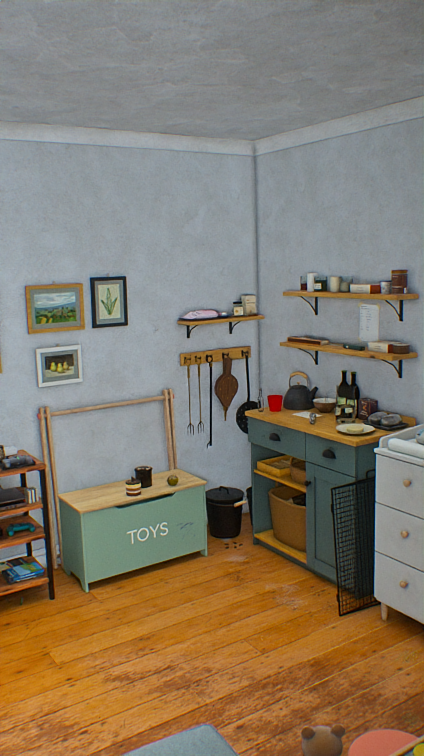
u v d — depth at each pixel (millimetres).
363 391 4017
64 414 4053
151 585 3861
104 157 4026
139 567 3967
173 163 4278
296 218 4329
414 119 3484
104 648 3235
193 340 4517
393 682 2901
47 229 3893
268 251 4603
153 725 2678
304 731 1885
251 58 2641
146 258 4257
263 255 4653
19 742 2598
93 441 4212
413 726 2620
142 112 3537
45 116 3549
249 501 4645
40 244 3882
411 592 3186
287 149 4323
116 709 2783
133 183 4147
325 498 3722
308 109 3586
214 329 4597
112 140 4029
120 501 3835
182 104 3386
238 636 3306
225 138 4365
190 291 4459
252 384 4828
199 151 4363
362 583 3544
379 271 3805
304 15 2182
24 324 3888
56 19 2146
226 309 4630
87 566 3782
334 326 4157
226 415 4696
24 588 3627
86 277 4057
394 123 3594
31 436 3991
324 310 4214
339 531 3658
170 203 4301
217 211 4497
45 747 2568
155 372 4391
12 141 3725
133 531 3915
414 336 3653
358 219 3890
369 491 3568
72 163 3925
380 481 3273
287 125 4005
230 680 2957
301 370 4462
